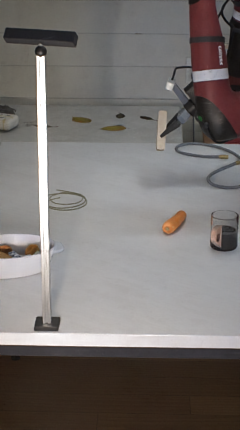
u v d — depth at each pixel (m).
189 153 4.074
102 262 3.154
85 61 4.922
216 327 2.769
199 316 2.827
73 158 4.053
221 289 2.981
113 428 4.041
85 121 4.653
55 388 4.315
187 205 3.590
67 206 3.582
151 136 4.459
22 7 4.849
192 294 2.952
